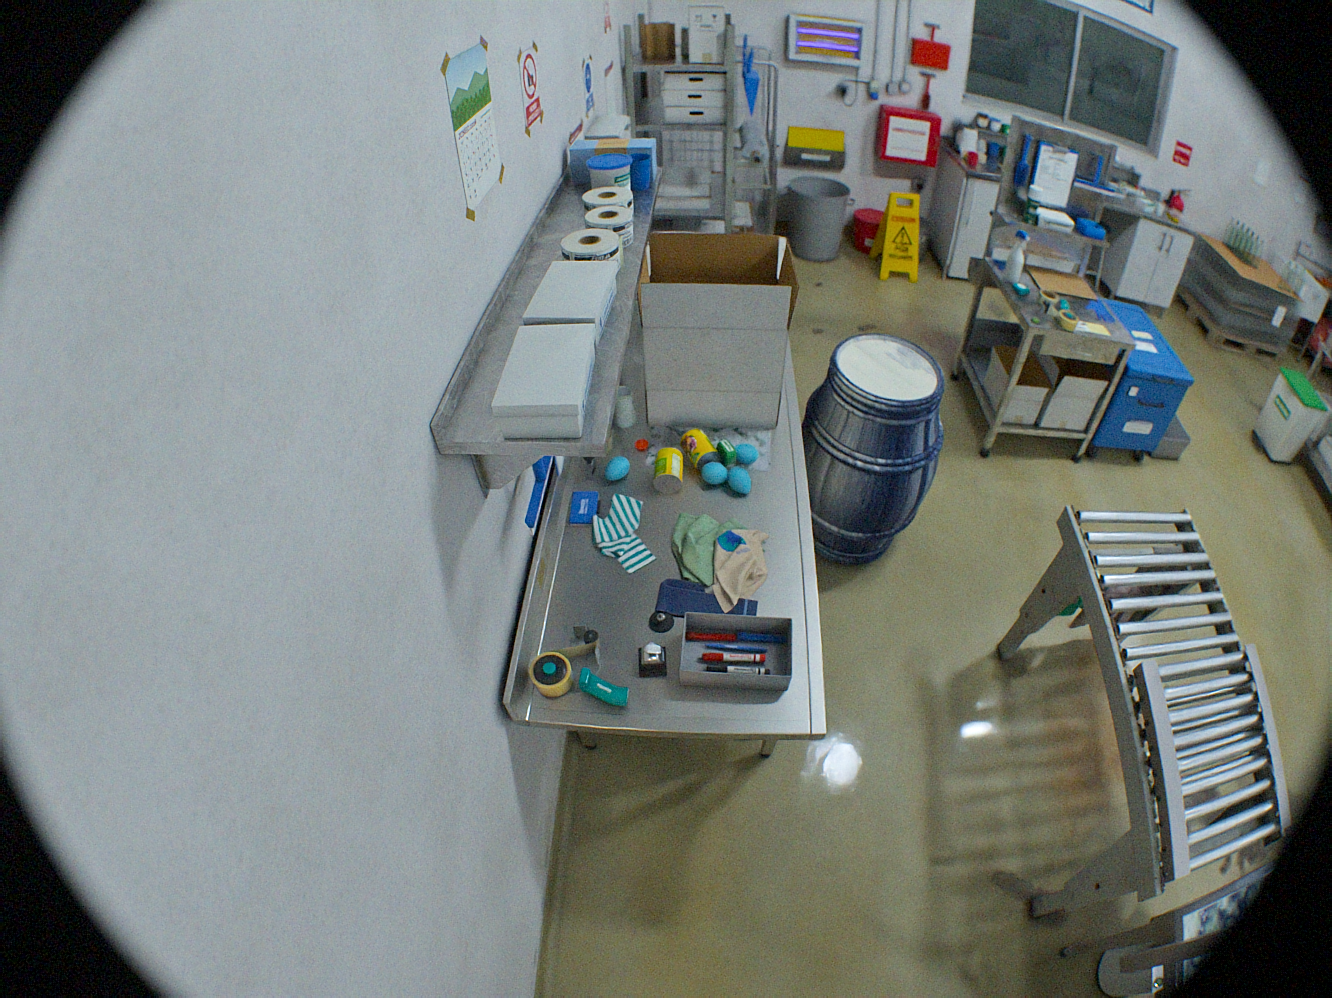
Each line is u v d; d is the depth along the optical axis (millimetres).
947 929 1559
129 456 355
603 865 1802
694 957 1582
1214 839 1056
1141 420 2655
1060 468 2903
